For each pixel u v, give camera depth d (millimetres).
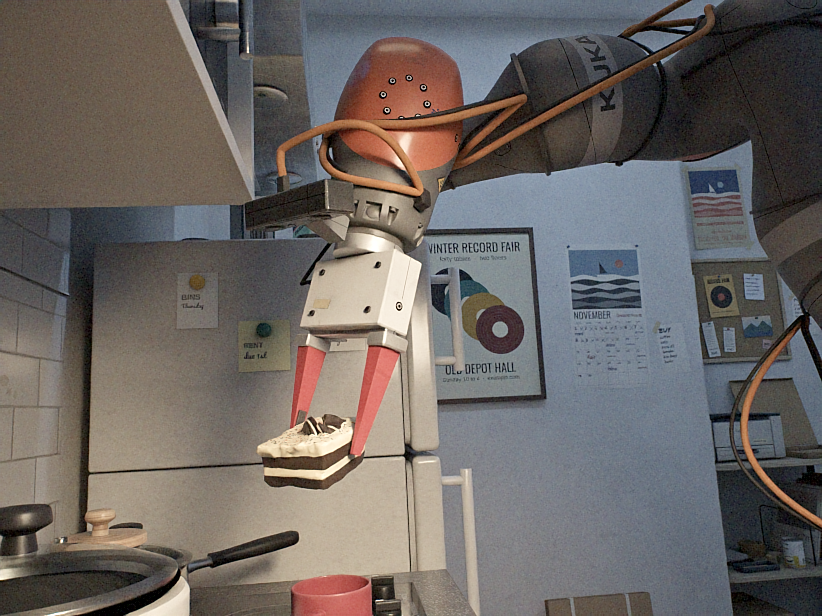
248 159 684
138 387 1133
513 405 2429
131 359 1140
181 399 1137
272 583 1072
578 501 2395
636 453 2446
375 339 562
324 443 530
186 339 1154
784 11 638
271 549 941
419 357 1190
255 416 1145
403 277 585
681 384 2507
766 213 681
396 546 1133
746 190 3388
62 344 1098
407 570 1128
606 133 662
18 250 958
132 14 362
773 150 659
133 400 1129
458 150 675
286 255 1196
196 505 1111
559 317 2502
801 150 642
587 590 2347
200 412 1137
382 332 559
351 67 2583
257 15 732
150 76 427
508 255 2513
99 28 373
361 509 1137
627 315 2527
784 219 662
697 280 3268
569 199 2584
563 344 2486
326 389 1164
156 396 1134
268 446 556
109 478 1105
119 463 1110
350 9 2583
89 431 1227
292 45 731
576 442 2430
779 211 665
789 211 656
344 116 630
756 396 3164
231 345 1160
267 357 1161
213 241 1188
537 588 2331
